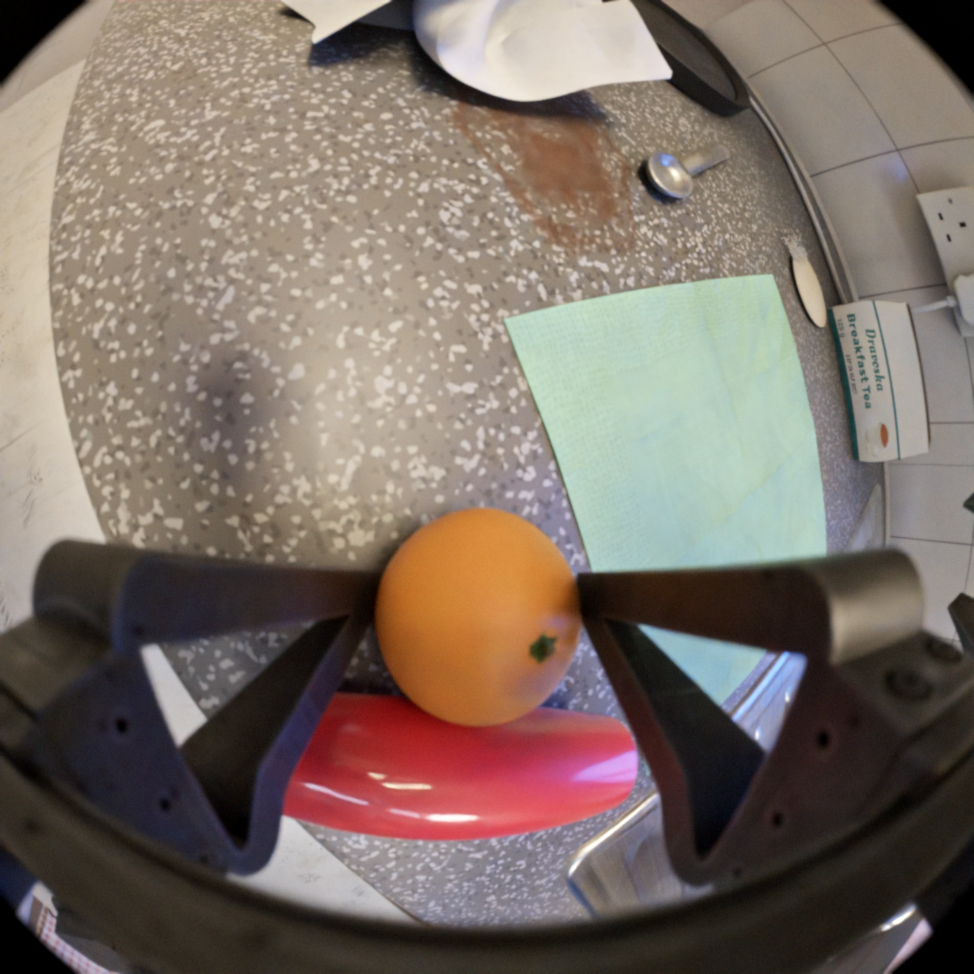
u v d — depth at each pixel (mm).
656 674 69
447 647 75
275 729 55
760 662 210
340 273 105
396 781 78
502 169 124
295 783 71
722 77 188
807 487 222
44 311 135
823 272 260
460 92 115
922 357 256
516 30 106
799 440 213
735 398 180
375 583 101
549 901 153
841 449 259
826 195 269
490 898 137
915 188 162
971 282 140
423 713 95
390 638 83
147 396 85
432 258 116
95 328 75
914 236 198
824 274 261
